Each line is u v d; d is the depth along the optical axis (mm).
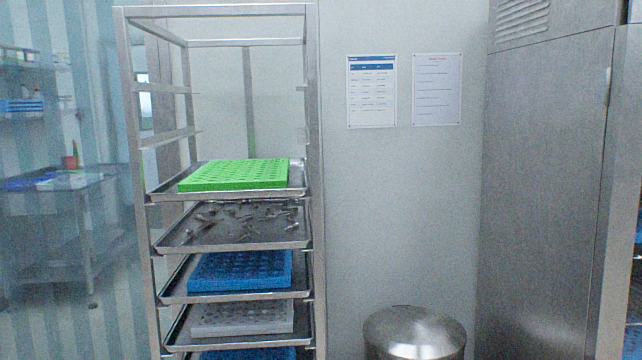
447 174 1883
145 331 2899
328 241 1910
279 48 1748
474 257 1961
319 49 1760
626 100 1016
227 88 1766
